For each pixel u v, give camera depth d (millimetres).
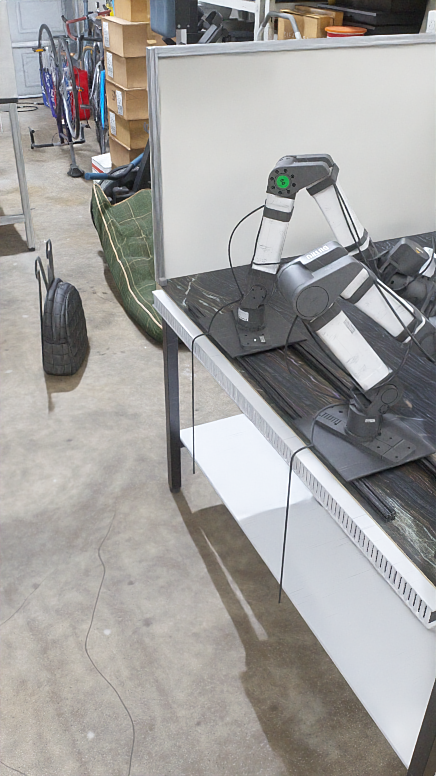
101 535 2216
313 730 1683
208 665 1830
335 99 1948
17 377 2976
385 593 1744
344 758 1626
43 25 5492
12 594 2016
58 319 2849
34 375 2990
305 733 1677
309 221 2116
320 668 1826
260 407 1487
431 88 2062
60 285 2944
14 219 3982
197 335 1743
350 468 1278
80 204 4804
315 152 2006
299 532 1917
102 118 5149
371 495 1227
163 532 2230
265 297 1625
